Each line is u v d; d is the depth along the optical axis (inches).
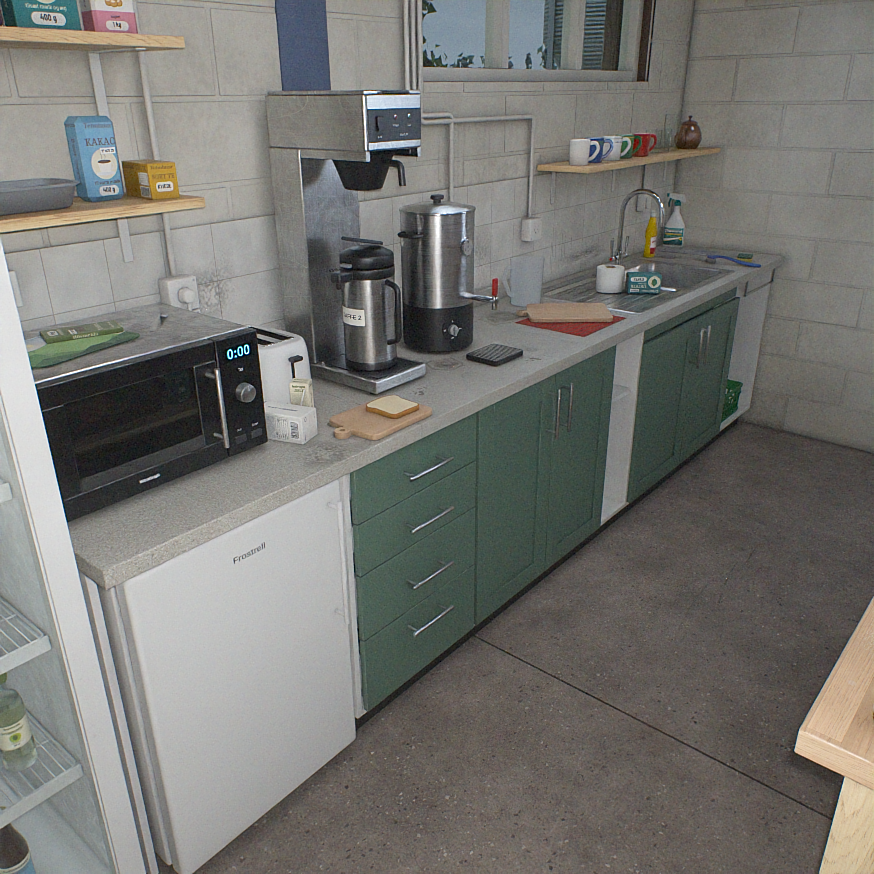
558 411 96.26
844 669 44.04
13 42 56.48
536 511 102.21
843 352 151.12
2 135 64.42
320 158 78.31
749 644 101.11
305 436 72.90
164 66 73.28
